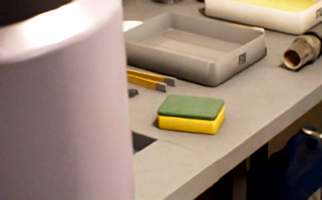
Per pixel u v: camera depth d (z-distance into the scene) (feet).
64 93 0.231
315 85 4.497
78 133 0.239
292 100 4.337
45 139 0.231
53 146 0.234
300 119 9.035
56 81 0.227
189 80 4.617
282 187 6.543
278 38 5.179
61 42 0.226
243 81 4.596
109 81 0.249
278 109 4.247
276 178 6.587
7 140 0.225
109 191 0.259
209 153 3.857
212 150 3.882
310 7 5.220
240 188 4.248
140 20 5.625
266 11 5.266
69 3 0.236
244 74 4.685
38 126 0.228
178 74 4.651
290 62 4.713
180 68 4.624
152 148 3.932
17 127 0.225
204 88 4.537
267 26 5.304
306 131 4.393
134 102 4.418
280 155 6.654
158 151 3.901
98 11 0.242
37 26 0.225
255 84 4.551
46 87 0.226
